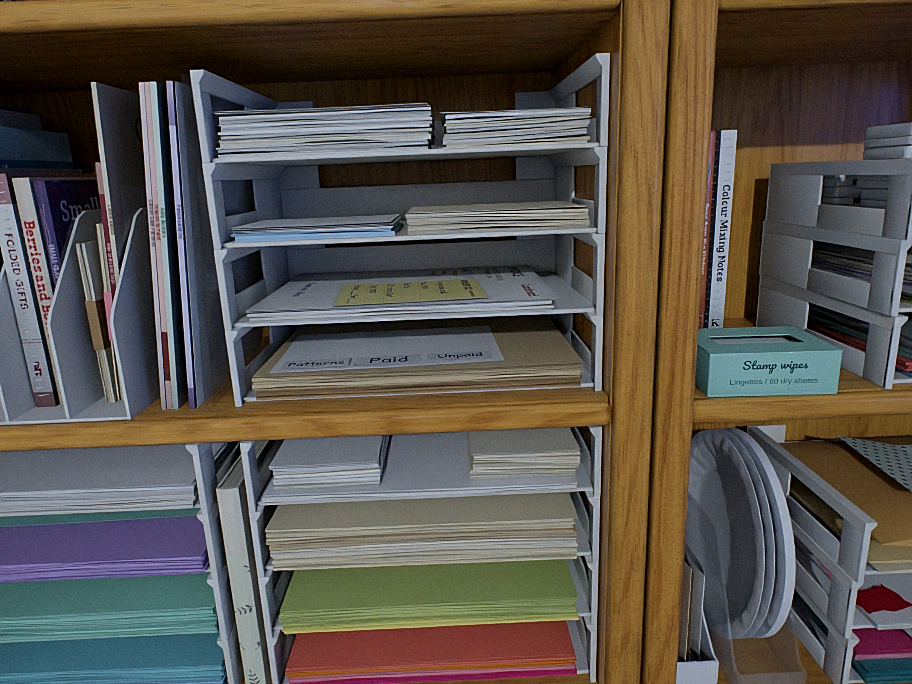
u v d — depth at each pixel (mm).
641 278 499
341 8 455
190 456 649
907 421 870
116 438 538
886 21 526
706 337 590
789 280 694
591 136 557
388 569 685
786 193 694
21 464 647
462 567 683
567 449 599
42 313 556
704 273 627
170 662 647
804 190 659
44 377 572
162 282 539
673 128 473
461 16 472
